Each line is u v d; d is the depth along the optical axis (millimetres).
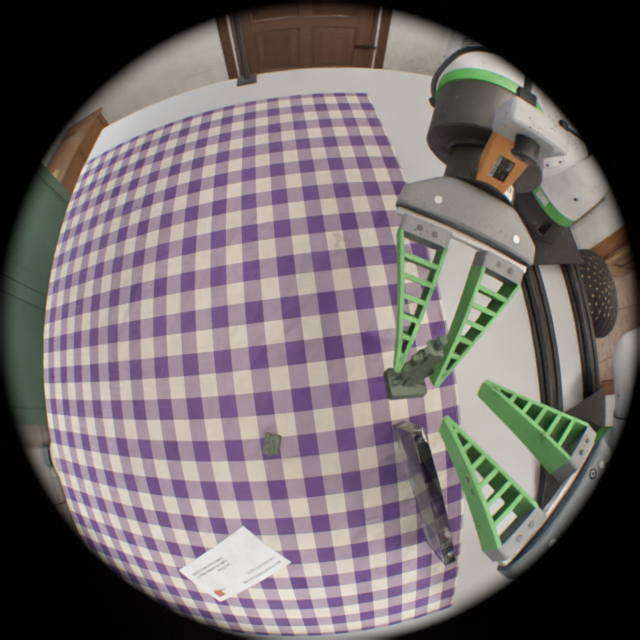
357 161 543
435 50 1257
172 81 1348
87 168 567
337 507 410
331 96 598
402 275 190
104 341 461
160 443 426
